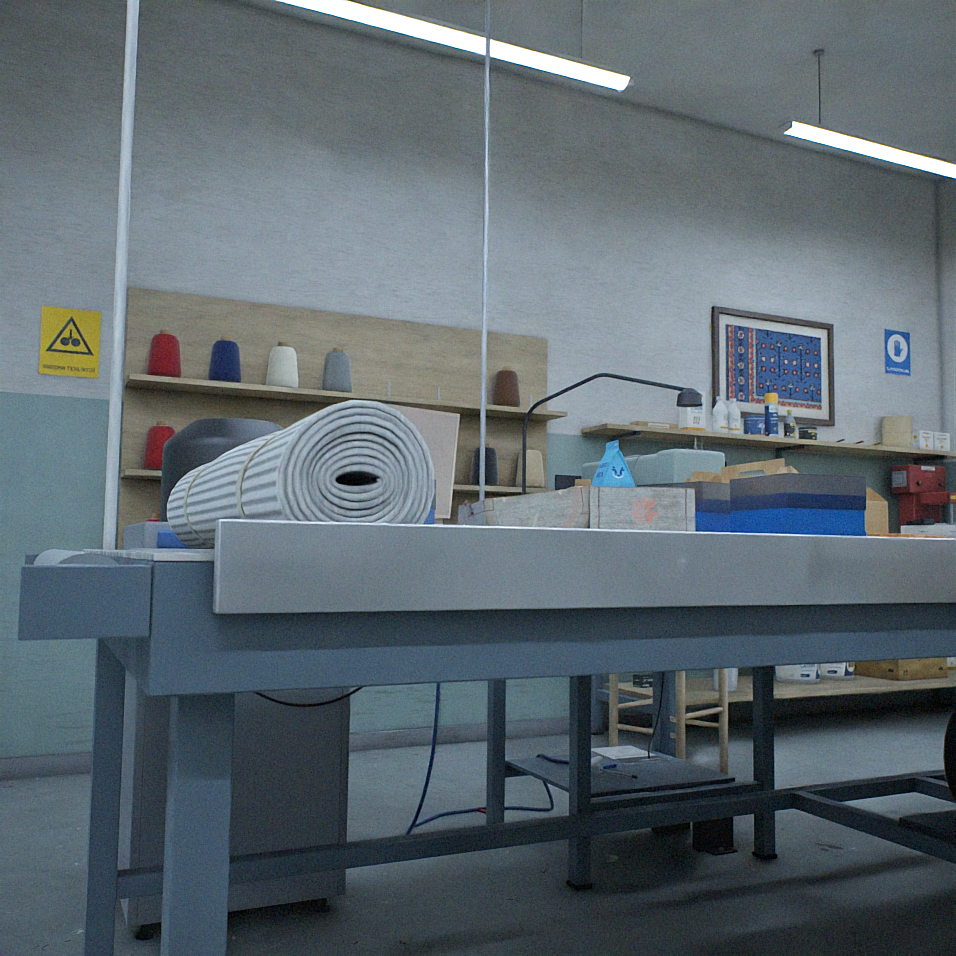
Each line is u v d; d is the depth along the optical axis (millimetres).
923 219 5469
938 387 5430
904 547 1153
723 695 3491
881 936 2021
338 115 3972
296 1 3113
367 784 3274
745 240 4883
